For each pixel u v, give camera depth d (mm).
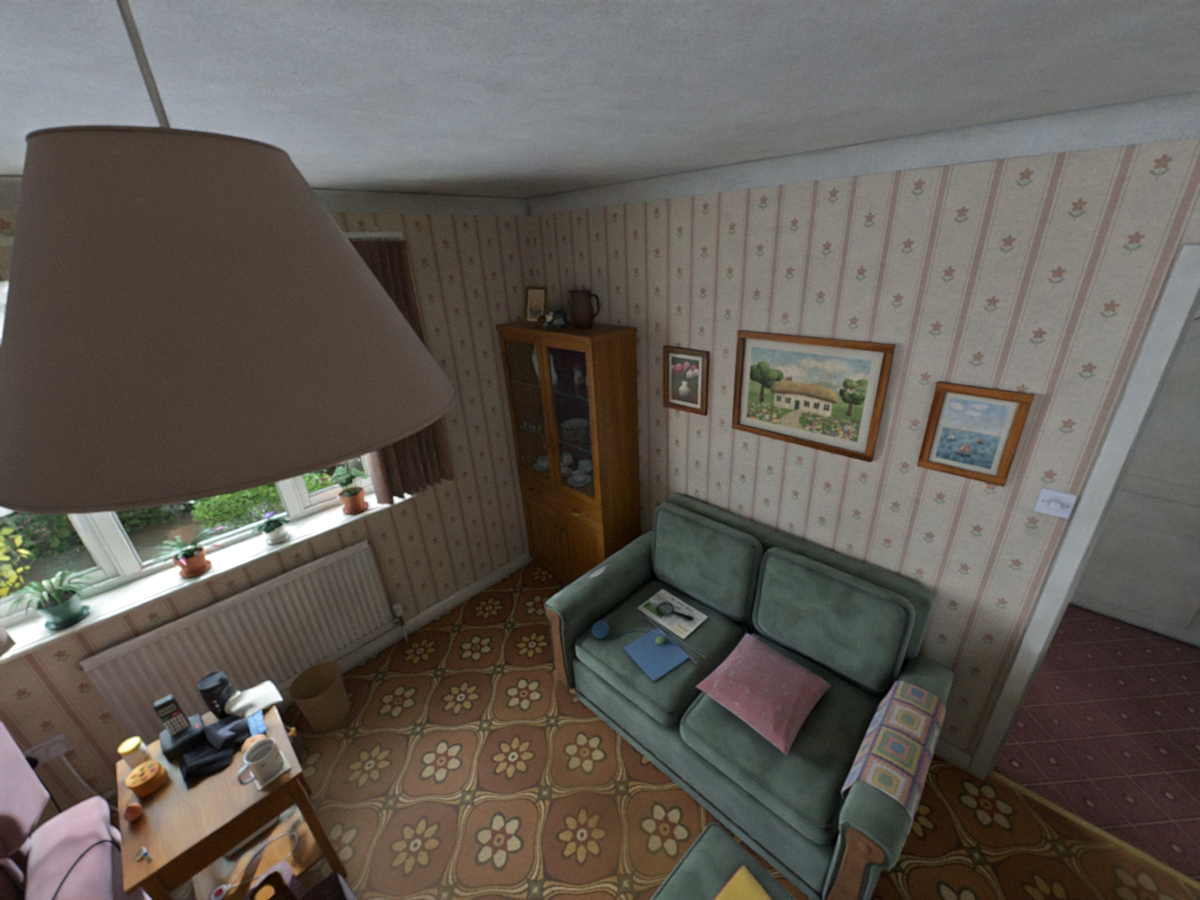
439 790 1955
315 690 2291
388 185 1895
